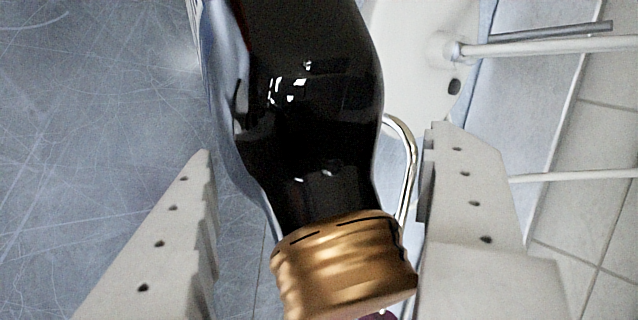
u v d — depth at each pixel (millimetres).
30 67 217
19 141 223
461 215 83
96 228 262
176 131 278
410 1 362
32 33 213
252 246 351
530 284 58
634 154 423
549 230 477
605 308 442
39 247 244
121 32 240
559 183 470
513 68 479
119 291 72
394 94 384
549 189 477
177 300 70
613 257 437
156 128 269
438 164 97
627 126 426
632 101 423
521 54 356
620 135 431
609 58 436
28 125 223
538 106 462
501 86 488
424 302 56
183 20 261
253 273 360
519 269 60
